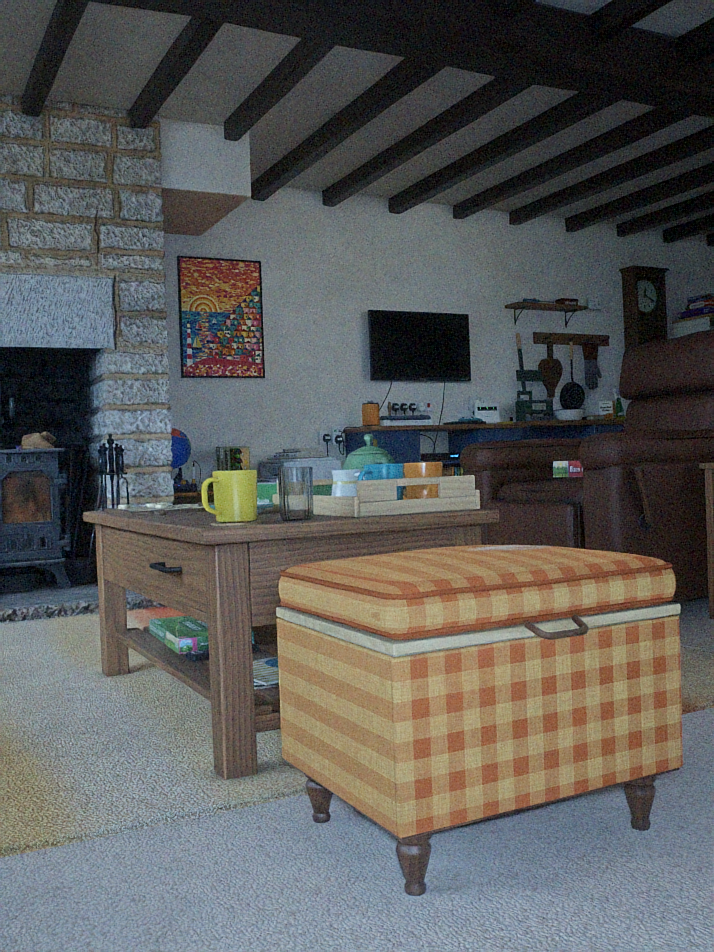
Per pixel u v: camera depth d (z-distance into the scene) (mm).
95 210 4169
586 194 5624
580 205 6178
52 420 4622
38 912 1166
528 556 1334
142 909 1167
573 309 6400
